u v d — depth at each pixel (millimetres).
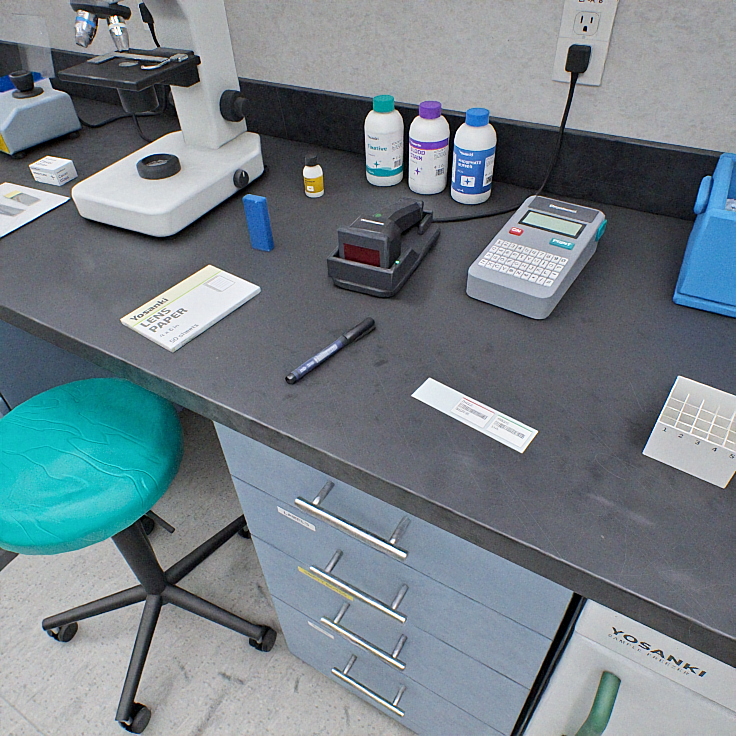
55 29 1340
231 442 717
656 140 837
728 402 538
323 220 903
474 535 512
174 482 1664
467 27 876
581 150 873
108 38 1271
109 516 866
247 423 608
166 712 1223
